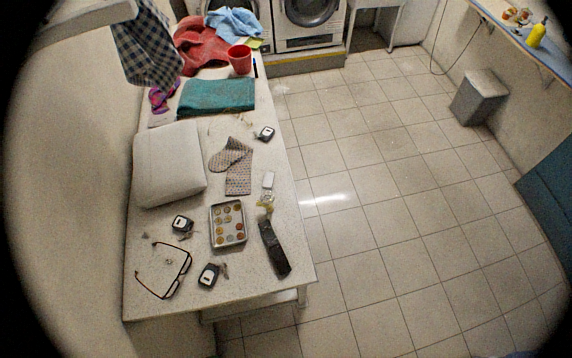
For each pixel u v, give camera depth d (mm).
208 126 996
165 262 728
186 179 785
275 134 972
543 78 1534
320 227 1696
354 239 1653
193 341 1073
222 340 1358
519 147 1863
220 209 808
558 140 1525
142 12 548
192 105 1005
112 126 814
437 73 2515
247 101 1033
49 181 504
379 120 2180
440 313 1412
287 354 1324
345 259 1588
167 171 795
